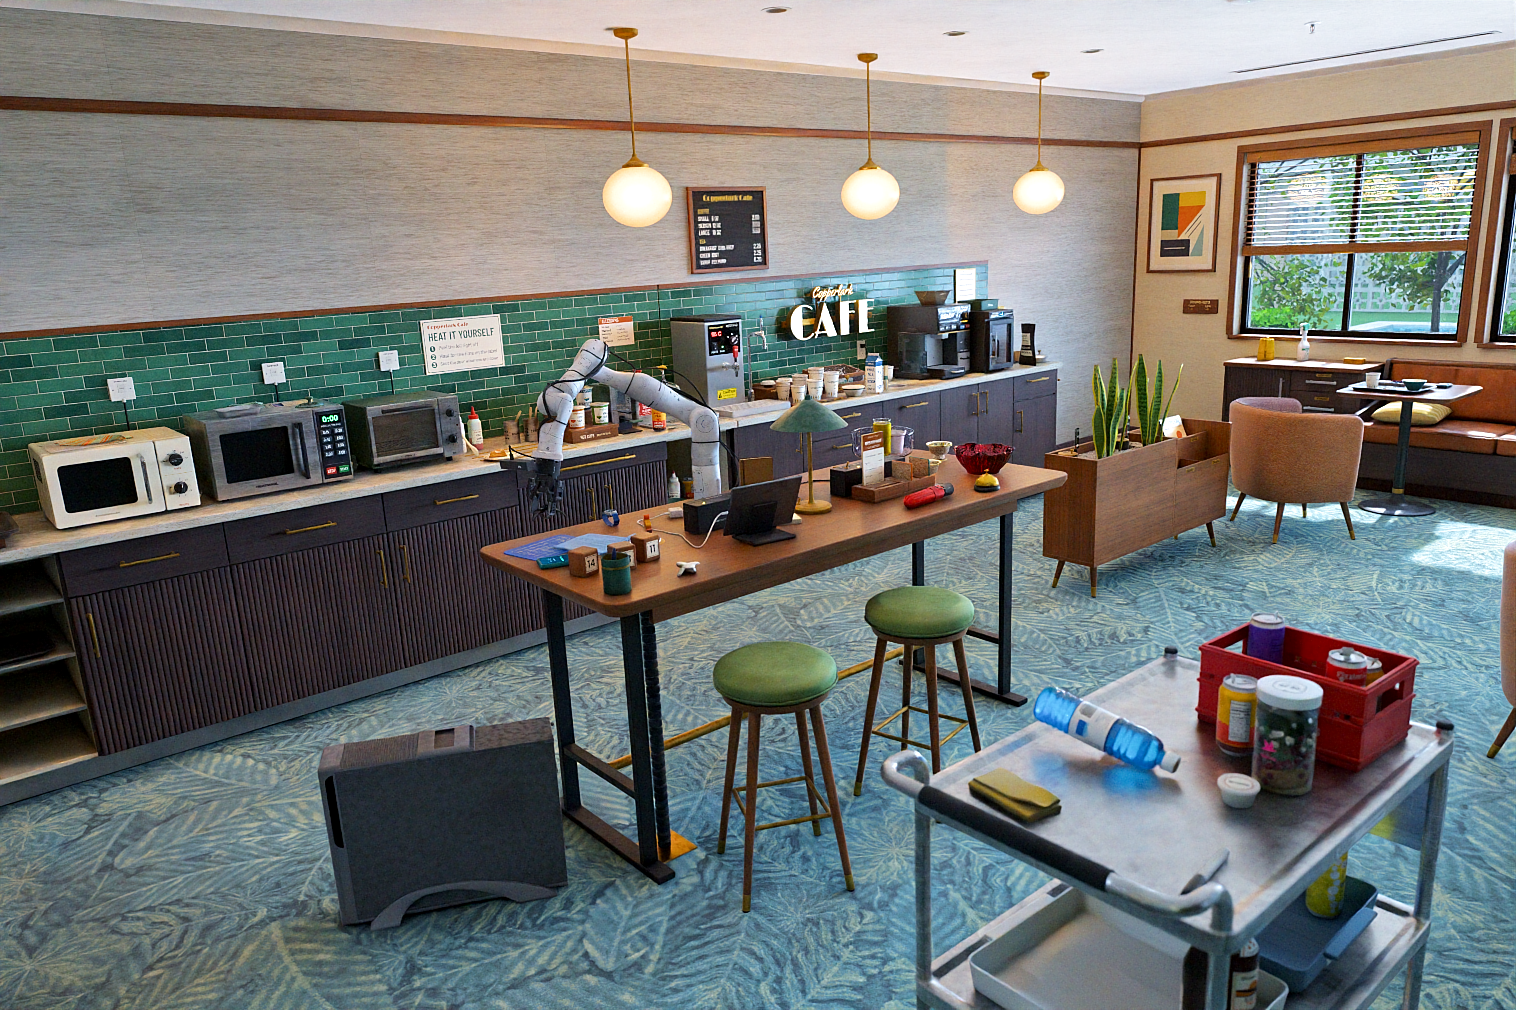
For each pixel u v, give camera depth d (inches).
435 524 175.40
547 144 202.58
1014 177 292.94
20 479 157.00
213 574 154.67
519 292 203.78
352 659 170.02
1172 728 72.51
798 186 243.99
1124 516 206.72
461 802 114.05
